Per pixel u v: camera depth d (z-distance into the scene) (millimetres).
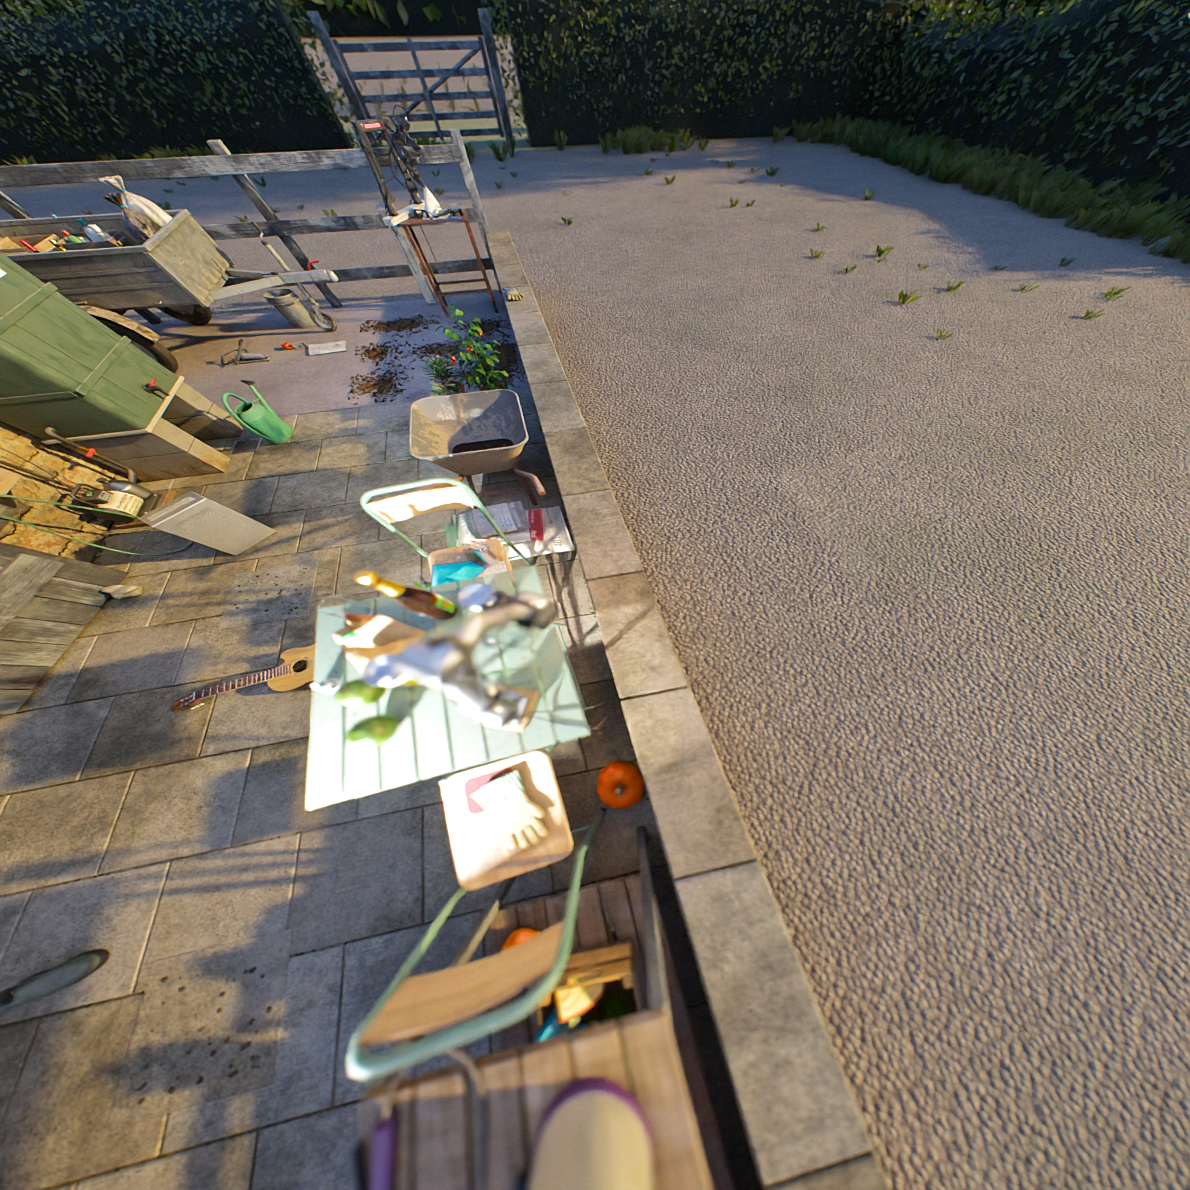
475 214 2944
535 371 1923
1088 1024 1004
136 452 1964
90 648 1611
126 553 1735
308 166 2540
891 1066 968
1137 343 2963
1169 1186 867
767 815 1267
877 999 1032
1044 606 1693
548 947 588
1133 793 1294
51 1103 941
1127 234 4193
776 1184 603
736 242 4268
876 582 1769
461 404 1779
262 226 2782
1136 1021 1007
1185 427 2384
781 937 755
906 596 1727
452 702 807
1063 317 3212
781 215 4790
